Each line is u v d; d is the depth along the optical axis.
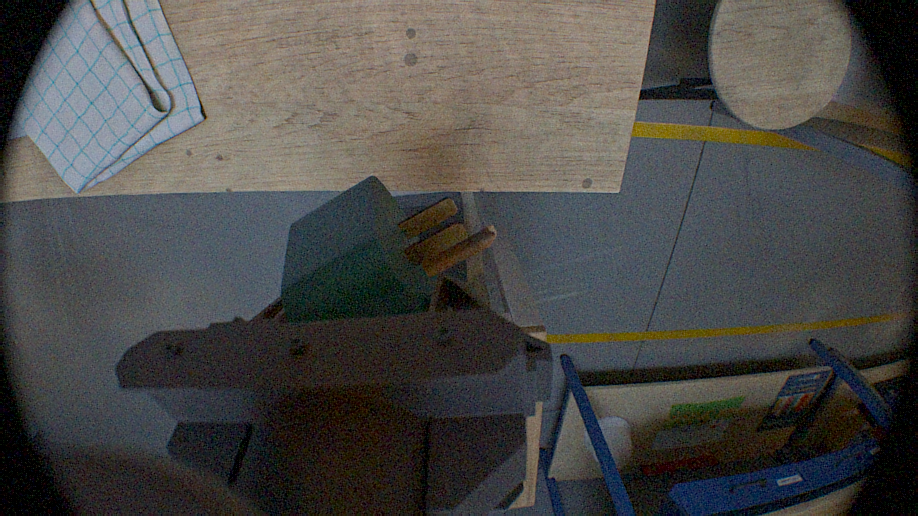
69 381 1.719
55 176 0.393
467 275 1.378
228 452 0.114
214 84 0.367
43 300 1.486
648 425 1.821
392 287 0.144
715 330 1.797
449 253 0.184
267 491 0.089
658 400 1.736
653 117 1.300
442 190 0.437
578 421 1.762
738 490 1.198
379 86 0.381
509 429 0.111
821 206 1.509
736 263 1.618
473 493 0.099
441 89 0.386
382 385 0.091
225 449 0.114
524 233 1.484
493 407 0.113
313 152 0.408
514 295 0.595
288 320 0.152
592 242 1.521
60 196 0.405
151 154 0.394
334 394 0.108
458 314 0.104
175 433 0.120
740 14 0.580
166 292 1.507
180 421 0.123
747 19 0.584
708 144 1.356
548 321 1.698
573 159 0.429
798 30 0.591
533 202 1.425
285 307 0.147
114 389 1.753
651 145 1.348
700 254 1.582
